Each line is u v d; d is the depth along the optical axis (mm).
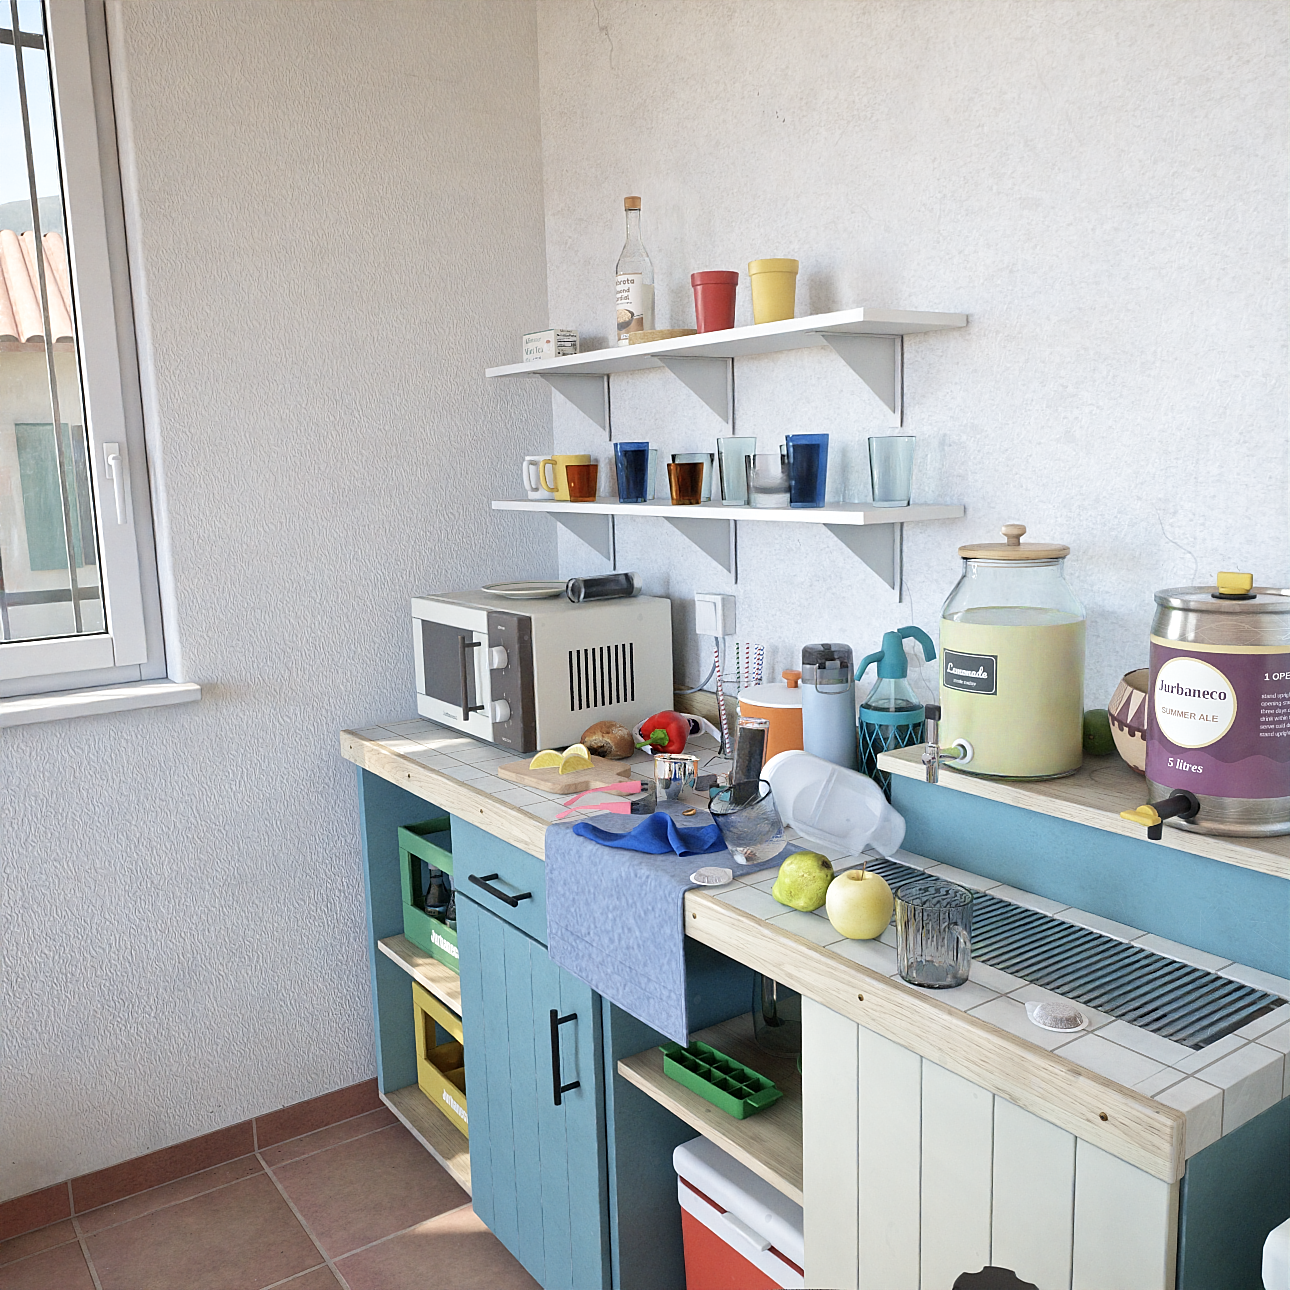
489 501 2696
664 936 1544
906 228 1840
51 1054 2296
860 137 1895
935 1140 1209
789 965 1353
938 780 1473
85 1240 2278
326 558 2495
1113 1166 1035
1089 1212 1061
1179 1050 1085
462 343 2615
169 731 2353
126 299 2298
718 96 2163
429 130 2517
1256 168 1398
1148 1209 1011
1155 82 1487
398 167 2488
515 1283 2124
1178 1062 1064
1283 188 1376
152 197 2226
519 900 1868
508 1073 2023
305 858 2543
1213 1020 1142
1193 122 1454
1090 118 1565
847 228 1941
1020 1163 1120
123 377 2311
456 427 2629
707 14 2162
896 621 1951
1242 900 1248
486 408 2665
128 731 2309
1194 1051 1082
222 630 2390
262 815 2479
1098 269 1580
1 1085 2251
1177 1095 1011
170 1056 2427
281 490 2425
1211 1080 1033
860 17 1867
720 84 2155
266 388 2385
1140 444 1560
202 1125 2481
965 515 1809
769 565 2195
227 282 2320
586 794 1963
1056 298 1637
